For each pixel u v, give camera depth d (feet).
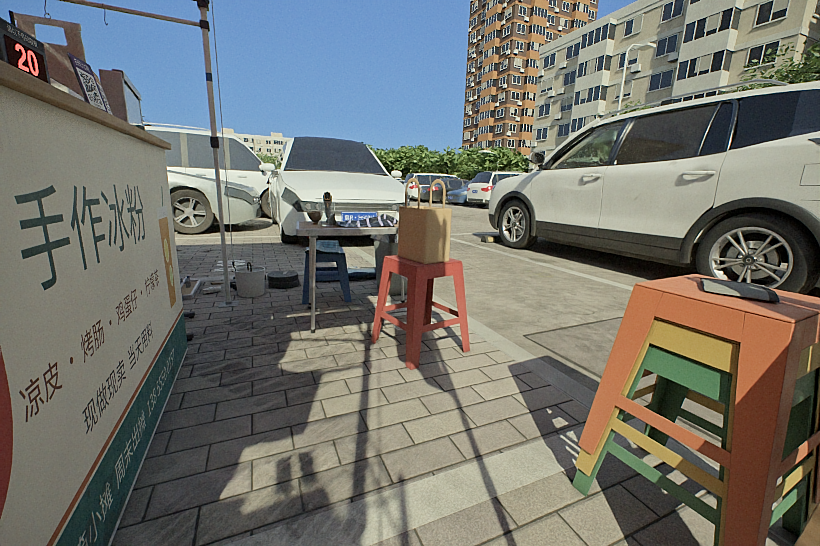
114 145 2.880
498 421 3.938
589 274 11.431
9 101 1.645
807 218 7.424
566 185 13.124
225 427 3.691
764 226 8.139
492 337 6.190
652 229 10.429
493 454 3.439
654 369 2.545
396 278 8.345
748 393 2.061
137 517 2.673
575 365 5.293
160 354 3.775
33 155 1.799
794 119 7.989
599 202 11.963
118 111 4.576
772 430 1.968
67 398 1.961
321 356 5.303
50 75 5.626
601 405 2.841
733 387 2.138
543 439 3.673
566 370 5.133
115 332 2.659
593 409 2.900
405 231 5.350
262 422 3.788
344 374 4.815
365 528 2.646
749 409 2.055
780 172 7.785
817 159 7.268
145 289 3.421
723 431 2.191
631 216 11.010
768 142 8.070
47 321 1.825
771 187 7.937
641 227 10.727
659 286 2.556
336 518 2.718
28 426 1.628
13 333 1.570
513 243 16.094
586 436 2.948
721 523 2.170
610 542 2.605
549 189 13.907
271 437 3.568
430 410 4.093
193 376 4.638
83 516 2.045
